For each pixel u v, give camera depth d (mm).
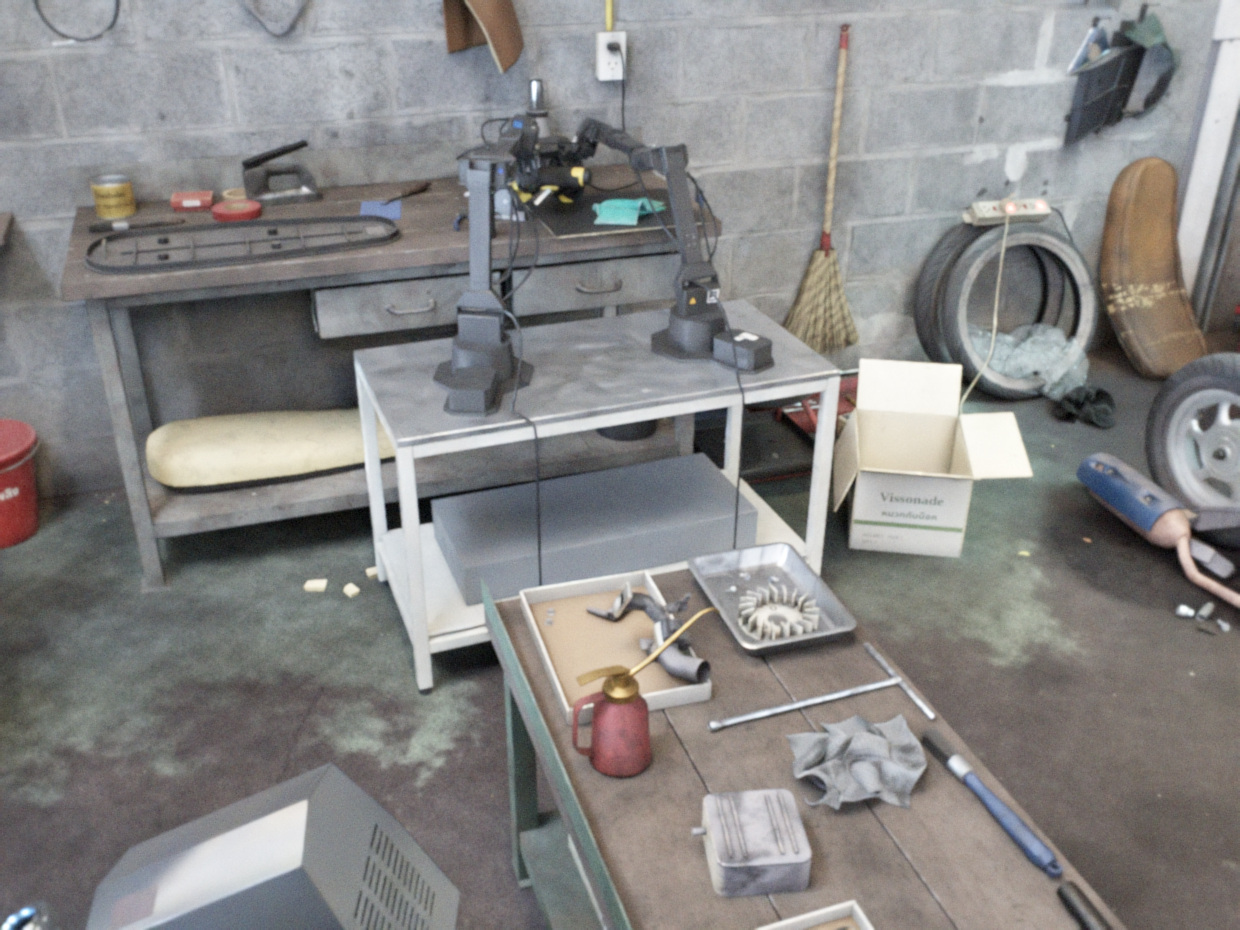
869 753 1554
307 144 2955
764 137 3479
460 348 2436
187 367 3246
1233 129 4021
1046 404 3846
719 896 1377
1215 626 2778
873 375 3266
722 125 3420
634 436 3198
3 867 2121
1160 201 3971
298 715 2486
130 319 3075
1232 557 3041
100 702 2521
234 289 2631
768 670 1747
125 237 2727
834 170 3555
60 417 3197
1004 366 3965
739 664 1759
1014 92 3676
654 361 2587
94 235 2762
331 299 2706
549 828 2047
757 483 3375
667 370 2545
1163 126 3912
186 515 2854
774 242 3647
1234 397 2925
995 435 3101
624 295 2936
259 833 1553
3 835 2188
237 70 2949
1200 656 2676
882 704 1679
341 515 3209
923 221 3783
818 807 1503
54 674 2603
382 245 2705
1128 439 3628
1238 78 3900
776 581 1944
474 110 3176
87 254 2595
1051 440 3620
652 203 2979
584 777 1548
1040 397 3893
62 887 2081
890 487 2972
